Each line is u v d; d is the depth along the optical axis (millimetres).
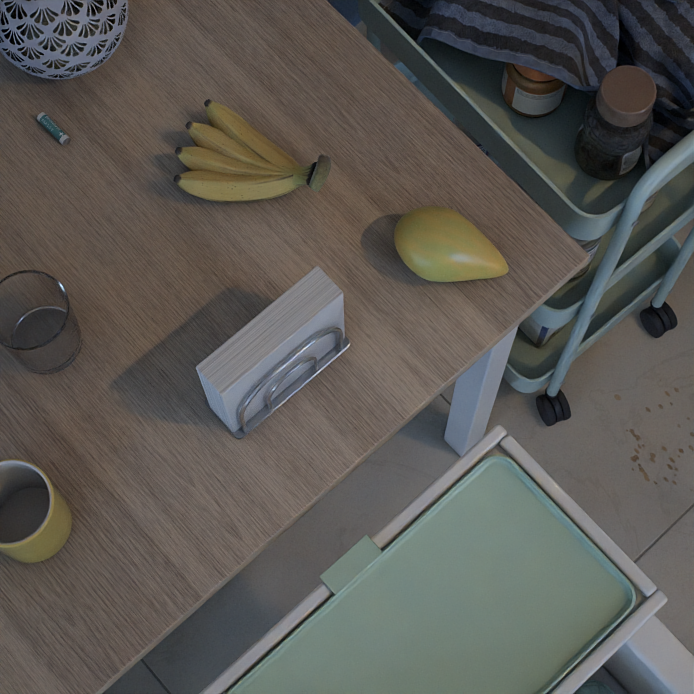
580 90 1562
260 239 1407
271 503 1319
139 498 1321
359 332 1374
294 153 1439
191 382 1358
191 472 1329
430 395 1353
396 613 1283
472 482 1323
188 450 1336
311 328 1263
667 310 2117
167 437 1340
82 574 1297
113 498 1321
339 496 2075
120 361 1366
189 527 1311
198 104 1458
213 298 1387
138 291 1390
